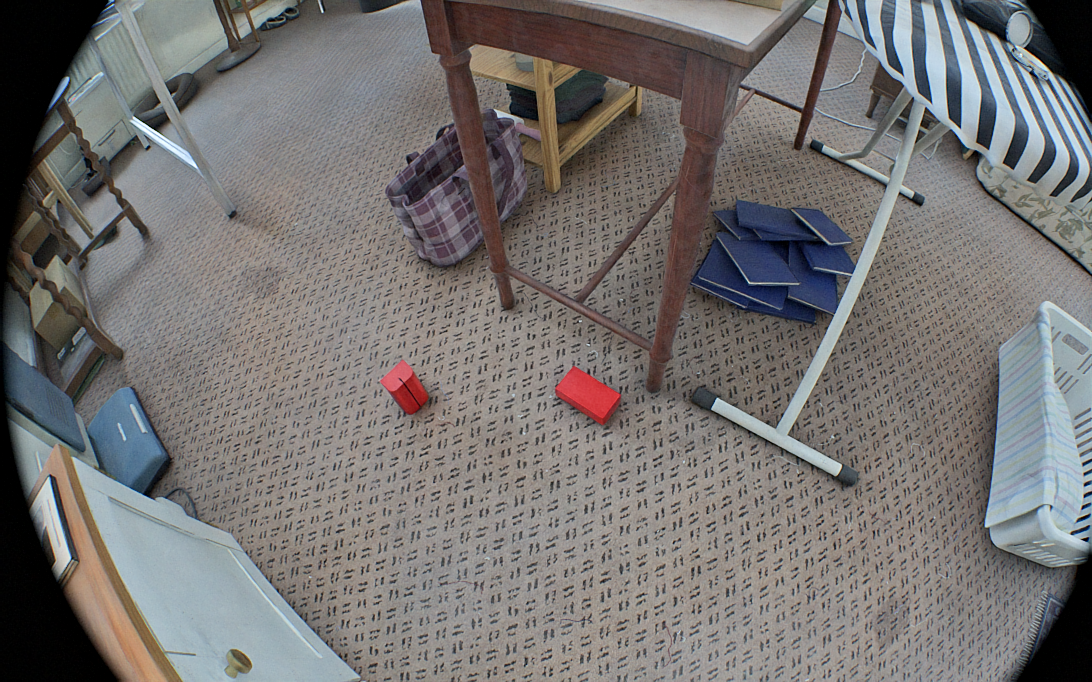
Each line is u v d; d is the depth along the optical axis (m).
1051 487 0.540
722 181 1.284
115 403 0.906
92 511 0.364
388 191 0.990
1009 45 0.311
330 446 0.934
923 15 0.303
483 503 0.871
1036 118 0.219
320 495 0.879
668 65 0.431
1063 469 0.633
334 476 0.900
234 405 0.986
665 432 0.929
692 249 0.611
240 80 1.944
